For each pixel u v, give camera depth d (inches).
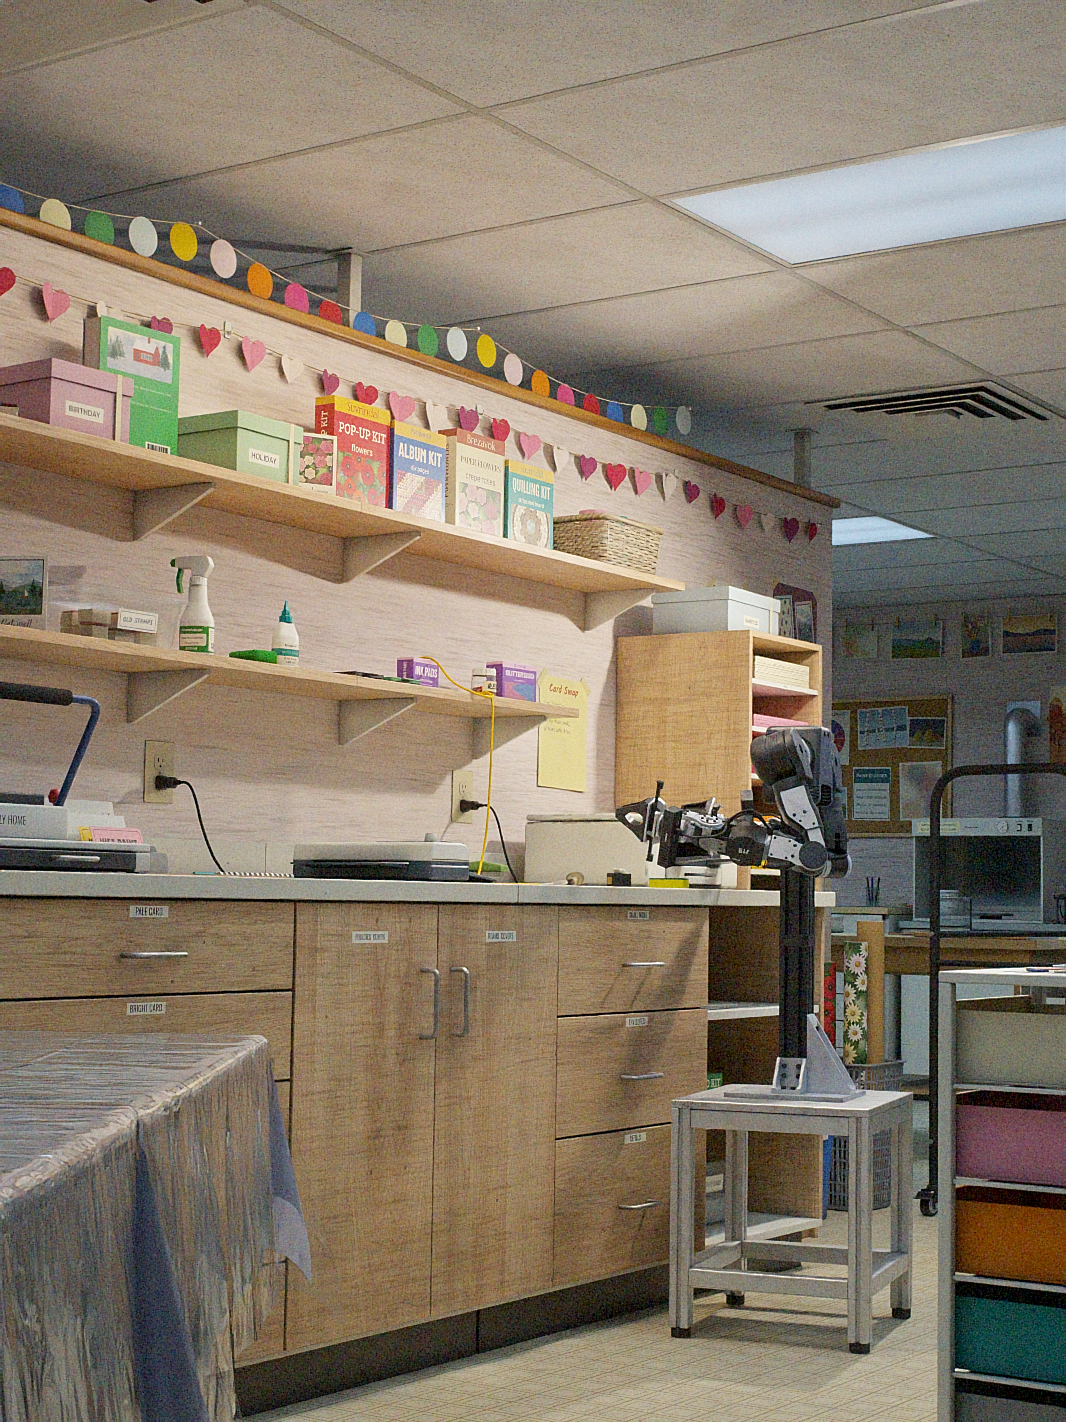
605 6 142.71
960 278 203.36
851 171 174.57
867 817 424.87
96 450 156.01
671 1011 186.70
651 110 161.45
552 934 172.14
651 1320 181.57
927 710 419.56
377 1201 153.23
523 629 215.42
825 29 145.87
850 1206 170.32
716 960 217.46
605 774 226.79
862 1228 169.85
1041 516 326.58
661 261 199.71
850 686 429.72
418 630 201.52
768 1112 173.27
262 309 184.15
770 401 254.73
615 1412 148.65
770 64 152.15
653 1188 183.37
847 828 427.12
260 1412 146.70
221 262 180.59
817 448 280.35
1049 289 206.49
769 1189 212.23
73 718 165.94
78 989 130.84
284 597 186.32
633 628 232.21
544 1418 146.59
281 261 201.68
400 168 175.32
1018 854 399.05
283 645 176.21
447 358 237.03
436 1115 159.12
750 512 252.49
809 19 144.25
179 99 160.77
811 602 265.82
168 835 173.91
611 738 227.96
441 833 203.39
